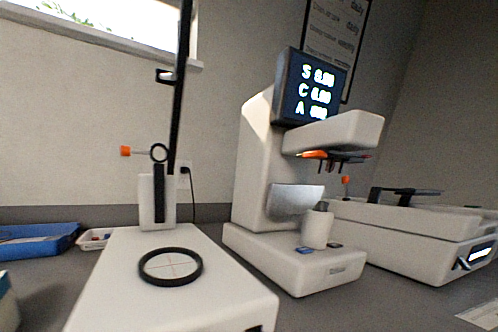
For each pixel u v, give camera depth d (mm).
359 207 395
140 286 163
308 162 363
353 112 215
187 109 580
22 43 409
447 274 293
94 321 122
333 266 264
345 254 280
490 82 712
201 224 694
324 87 297
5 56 405
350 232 414
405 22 837
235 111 643
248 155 372
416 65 897
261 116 329
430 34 851
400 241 334
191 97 575
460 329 219
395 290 296
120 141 534
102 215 561
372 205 375
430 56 854
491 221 338
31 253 355
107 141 521
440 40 824
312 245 293
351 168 977
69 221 531
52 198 509
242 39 586
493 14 701
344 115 224
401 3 797
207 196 692
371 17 756
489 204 725
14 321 193
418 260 313
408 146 935
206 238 305
